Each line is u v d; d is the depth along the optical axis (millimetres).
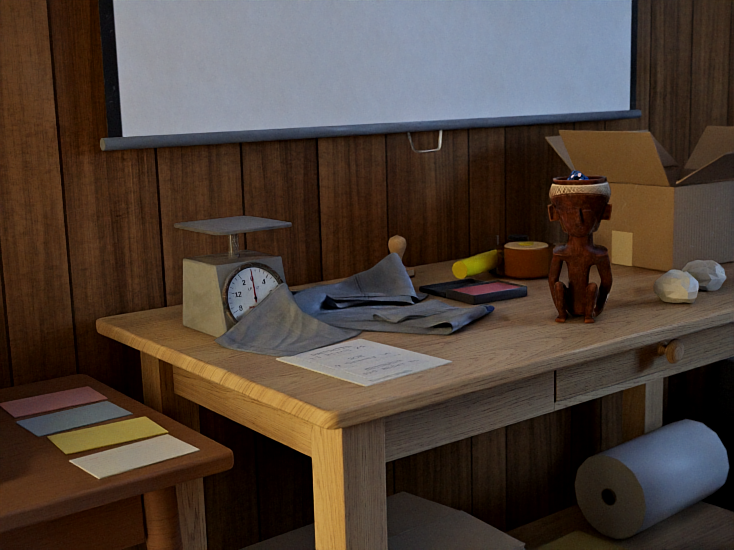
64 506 1066
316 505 1200
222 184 1674
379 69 1797
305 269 1795
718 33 2438
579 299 1456
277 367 1242
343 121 1764
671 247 1770
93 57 1515
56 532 1132
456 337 1366
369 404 1094
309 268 1800
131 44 1513
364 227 1863
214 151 1657
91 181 1537
